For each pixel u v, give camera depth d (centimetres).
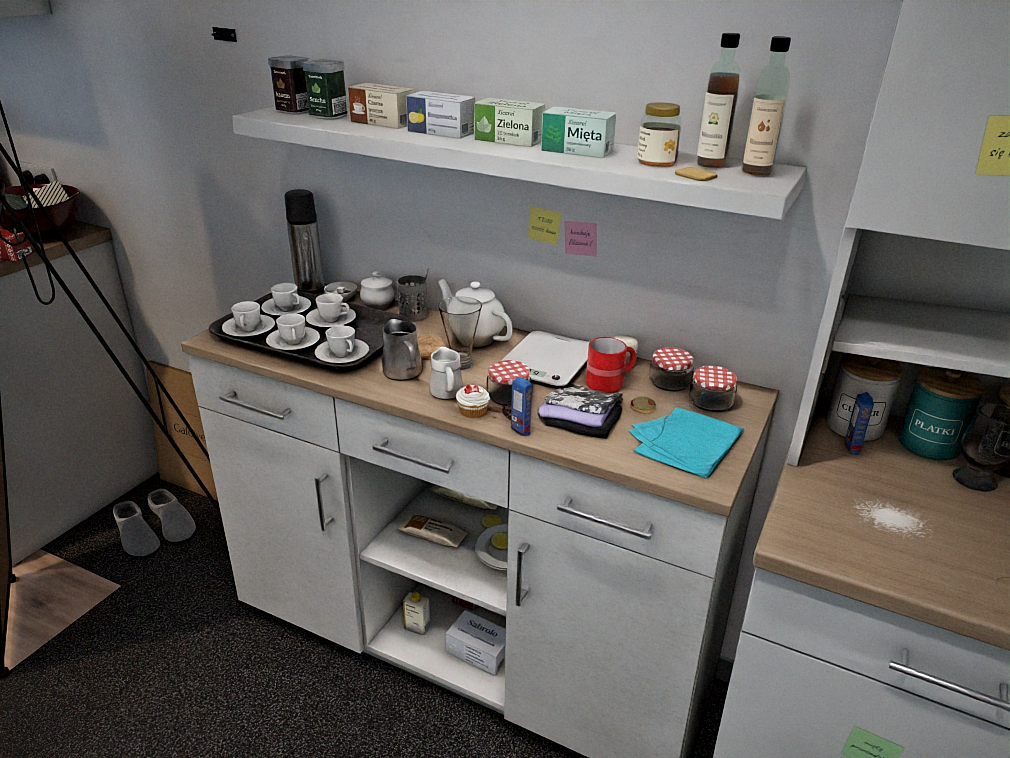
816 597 124.4
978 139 106.9
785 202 130.2
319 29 180.8
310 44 183.7
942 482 139.6
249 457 191.3
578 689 174.2
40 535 250.6
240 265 226.9
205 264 233.4
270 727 197.8
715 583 146.4
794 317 160.5
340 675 211.6
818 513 131.3
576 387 166.9
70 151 237.8
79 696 205.2
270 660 215.5
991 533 128.0
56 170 244.5
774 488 180.2
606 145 149.9
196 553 251.4
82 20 212.3
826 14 135.2
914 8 103.8
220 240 226.0
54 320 236.8
